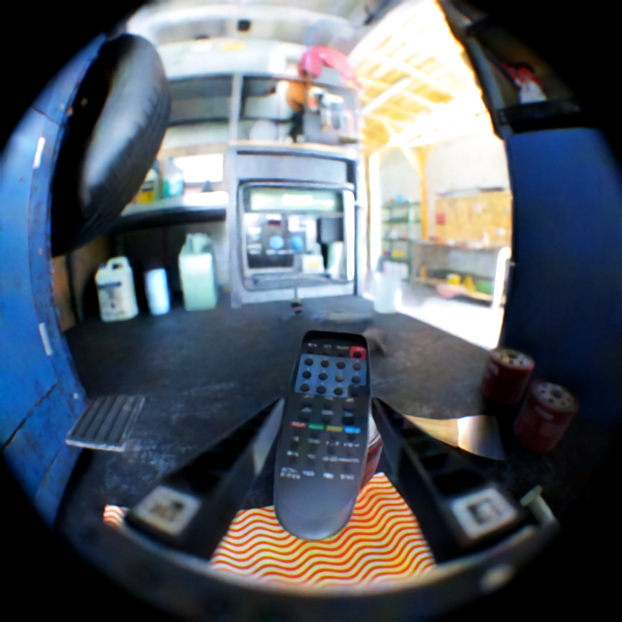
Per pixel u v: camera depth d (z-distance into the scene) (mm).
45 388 135
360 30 690
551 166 206
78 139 244
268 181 1011
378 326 746
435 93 2134
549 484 112
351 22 667
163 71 237
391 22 521
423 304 3076
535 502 95
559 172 194
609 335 141
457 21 163
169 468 218
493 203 2631
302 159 943
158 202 762
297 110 1221
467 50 225
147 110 245
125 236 1118
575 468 101
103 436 146
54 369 164
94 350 519
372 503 187
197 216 1178
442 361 492
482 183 2735
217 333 703
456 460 66
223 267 1528
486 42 167
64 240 261
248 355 561
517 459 182
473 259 3276
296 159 935
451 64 1281
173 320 828
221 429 310
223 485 59
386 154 4937
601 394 140
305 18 633
